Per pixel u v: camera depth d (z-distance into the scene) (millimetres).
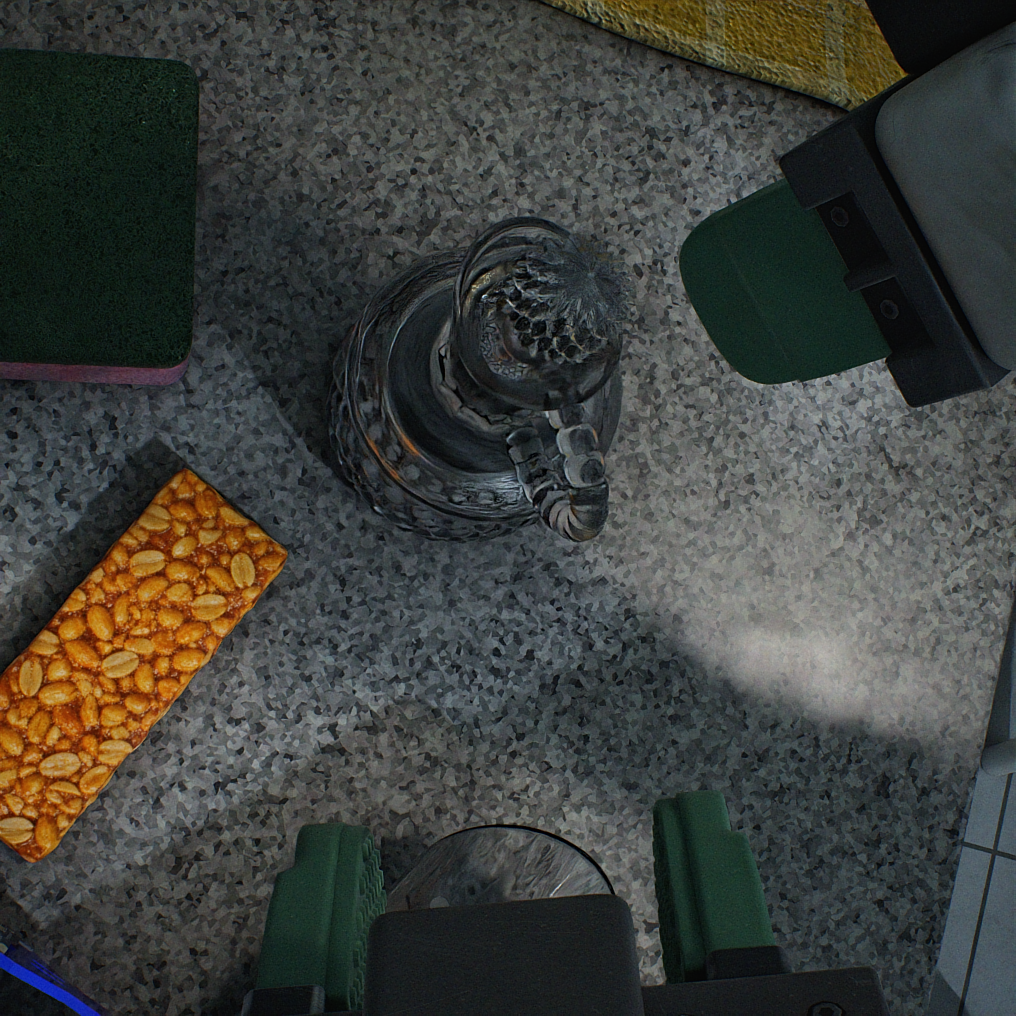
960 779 590
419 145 581
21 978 468
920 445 604
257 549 537
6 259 515
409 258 575
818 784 579
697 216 599
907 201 302
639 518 579
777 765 577
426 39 587
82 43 561
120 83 530
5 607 532
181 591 530
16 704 515
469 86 587
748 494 588
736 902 253
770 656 582
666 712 572
